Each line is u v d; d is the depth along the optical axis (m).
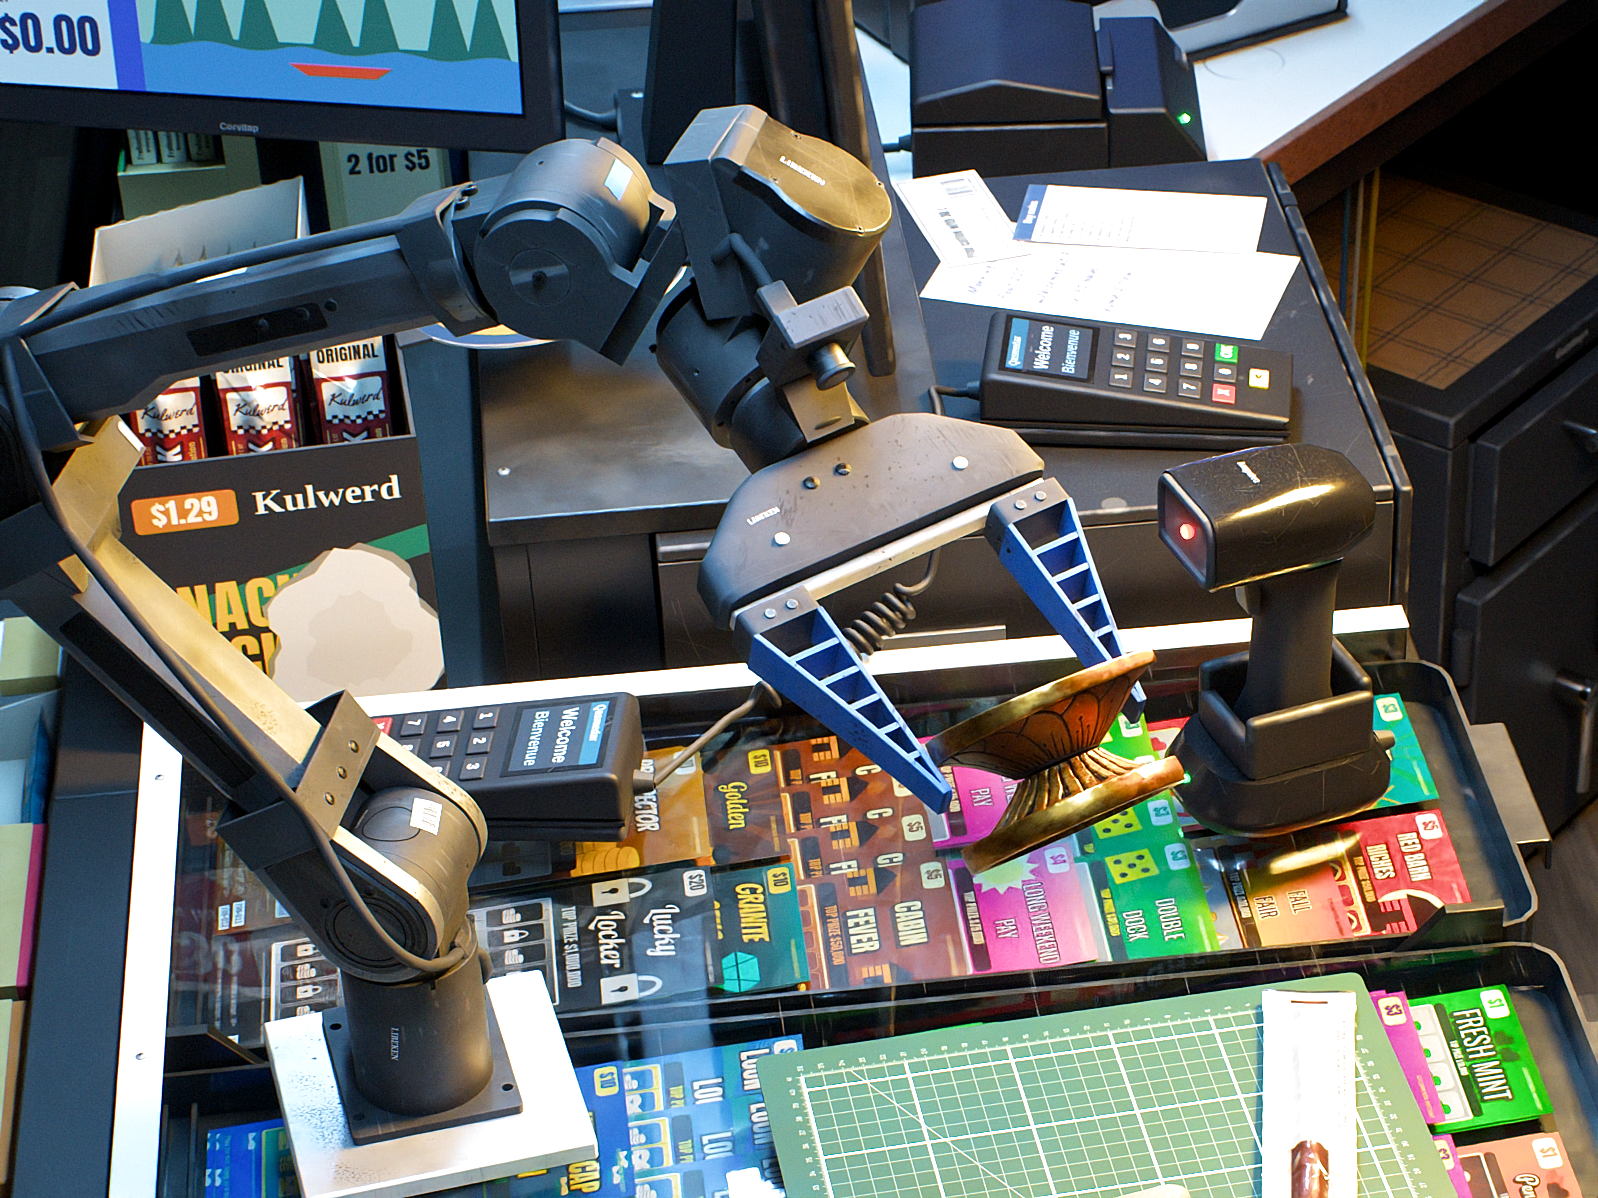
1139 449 2.273
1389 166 3.668
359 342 2.239
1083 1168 1.862
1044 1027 1.946
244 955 2.083
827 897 2.098
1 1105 2.142
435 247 1.603
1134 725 2.225
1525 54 3.153
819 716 1.548
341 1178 1.848
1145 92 2.647
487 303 1.623
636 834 2.134
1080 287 2.427
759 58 2.648
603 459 2.236
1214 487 1.986
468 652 2.311
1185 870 2.113
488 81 2.331
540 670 2.252
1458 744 2.220
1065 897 2.093
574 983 2.037
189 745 1.775
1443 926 2.035
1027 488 1.604
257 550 2.169
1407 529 2.259
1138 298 2.415
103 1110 1.984
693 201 1.571
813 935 2.074
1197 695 2.244
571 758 2.064
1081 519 2.221
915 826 2.140
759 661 1.550
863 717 1.532
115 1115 1.902
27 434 1.661
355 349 2.241
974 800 2.168
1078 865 2.125
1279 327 2.385
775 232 1.569
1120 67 2.678
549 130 2.341
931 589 2.234
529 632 2.236
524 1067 1.911
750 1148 1.934
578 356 2.330
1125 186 2.534
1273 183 2.547
